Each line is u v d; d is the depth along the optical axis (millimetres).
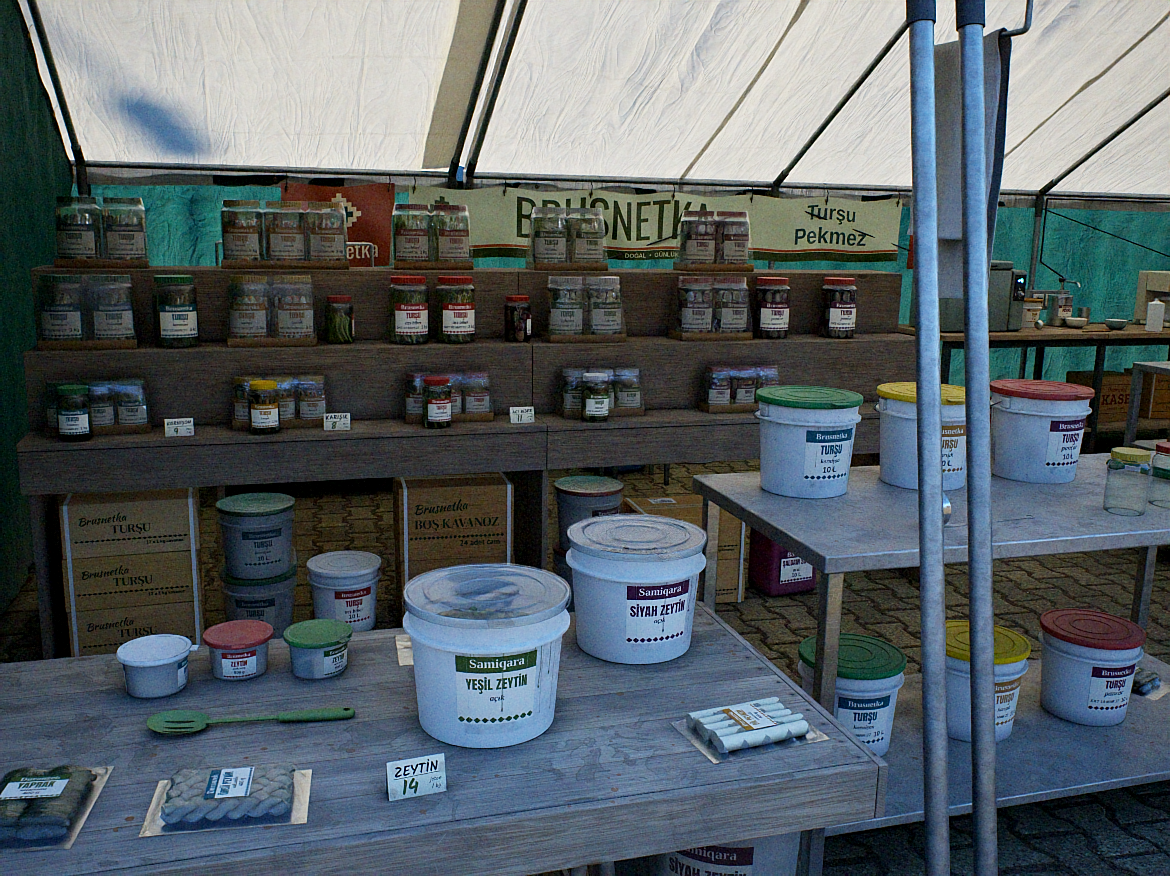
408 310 3799
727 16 5093
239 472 3474
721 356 4124
